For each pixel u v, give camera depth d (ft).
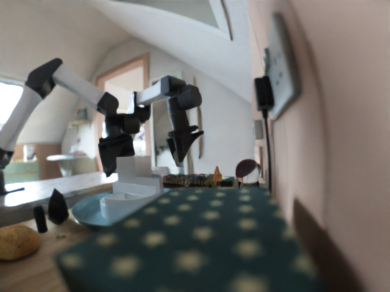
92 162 7.154
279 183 0.834
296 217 0.459
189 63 4.941
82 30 4.965
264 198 0.440
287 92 0.412
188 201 0.488
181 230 0.301
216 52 2.562
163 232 0.295
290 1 0.273
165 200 0.510
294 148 0.501
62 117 7.464
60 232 0.668
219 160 4.782
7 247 0.326
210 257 0.207
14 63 3.670
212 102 4.846
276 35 0.386
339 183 0.206
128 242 0.254
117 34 5.813
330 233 0.216
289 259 0.168
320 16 0.172
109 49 6.774
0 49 2.847
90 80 7.309
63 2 3.266
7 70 3.576
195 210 0.408
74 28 4.694
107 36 5.789
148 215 0.386
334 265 0.174
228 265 0.183
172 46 4.091
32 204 0.870
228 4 1.145
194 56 3.738
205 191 0.592
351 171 0.171
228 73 3.268
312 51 0.248
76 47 5.435
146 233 0.291
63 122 7.737
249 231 0.269
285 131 0.645
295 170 0.497
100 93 1.449
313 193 0.325
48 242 0.546
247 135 4.458
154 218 0.366
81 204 0.977
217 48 2.362
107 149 1.280
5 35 2.697
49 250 0.487
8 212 0.672
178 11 1.891
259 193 0.495
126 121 1.622
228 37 1.727
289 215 0.561
